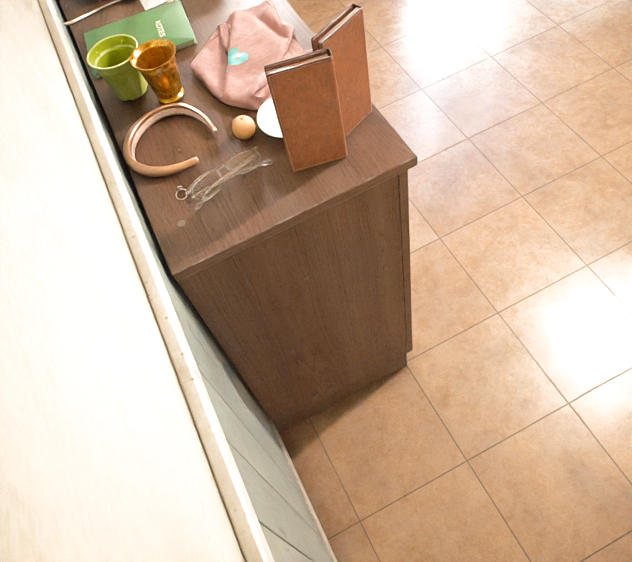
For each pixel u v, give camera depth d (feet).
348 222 3.189
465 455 4.712
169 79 3.317
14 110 1.543
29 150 1.493
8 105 1.506
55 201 1.500
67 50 3.030
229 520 1.682
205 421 1.845
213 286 3.074
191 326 2.833
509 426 4.781
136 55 3.308
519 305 5.333
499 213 5.895
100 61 3.453
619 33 7.004
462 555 4.340
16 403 0.773
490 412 4.863
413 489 4.633
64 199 1.609
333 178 2.977
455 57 7.203
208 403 1.931
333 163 3.031
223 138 3.249
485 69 7.015
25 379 0.834
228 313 3.324
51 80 2.413
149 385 1.530
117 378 1.278
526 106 6.604
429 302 5.483
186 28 3.779
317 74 2.573
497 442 4.728
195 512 1.370
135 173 3.205
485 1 7.687
